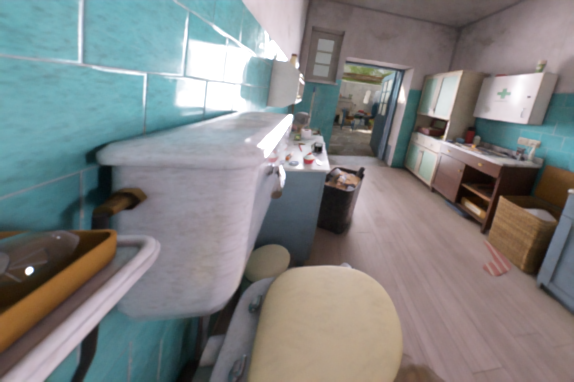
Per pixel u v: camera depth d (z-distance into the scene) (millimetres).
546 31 1712
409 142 2921
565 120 1476
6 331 92
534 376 750
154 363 403
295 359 482
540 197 1488
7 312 92
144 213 223
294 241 1058
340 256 1209
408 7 2370
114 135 233
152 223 226
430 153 2412
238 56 552
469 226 1679
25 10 147
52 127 175
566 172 1389
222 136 290
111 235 142
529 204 1526
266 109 1032
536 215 1306
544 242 1214
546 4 1750
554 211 1383
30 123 160
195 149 228
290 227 1040
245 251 278
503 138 1912
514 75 1921
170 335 447
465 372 739
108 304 121
